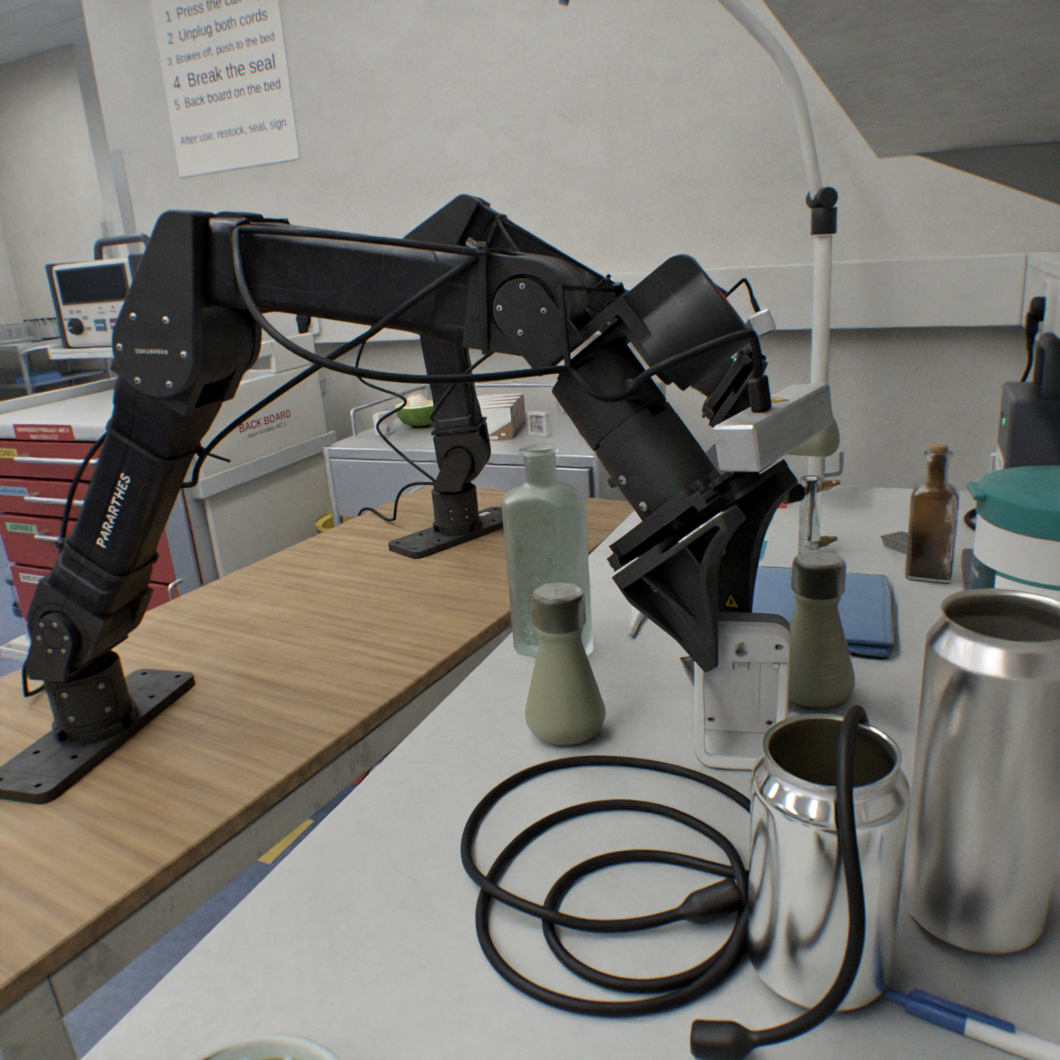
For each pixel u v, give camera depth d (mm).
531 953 420
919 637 707
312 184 2163
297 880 482
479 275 505
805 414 467
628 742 593
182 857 578
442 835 512
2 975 481
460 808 536
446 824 521
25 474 1916
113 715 717
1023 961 389
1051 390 676
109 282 2020
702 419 1942
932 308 1620
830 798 337
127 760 695
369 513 1326
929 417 1741
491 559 1089
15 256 5520
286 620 950
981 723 355
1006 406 717
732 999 384
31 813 632
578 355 546
